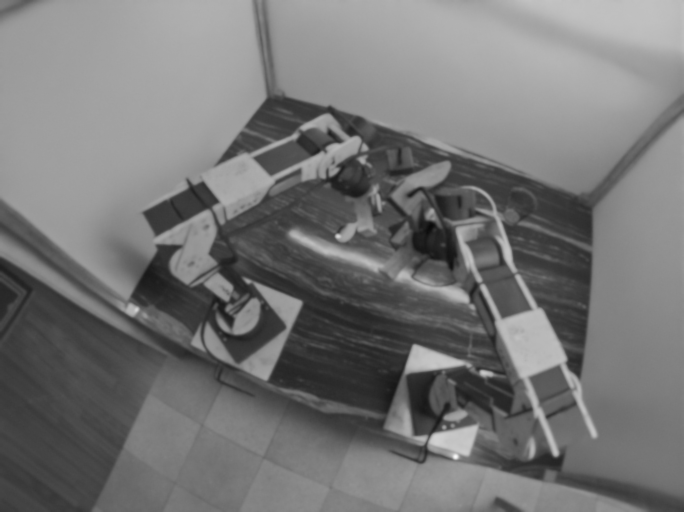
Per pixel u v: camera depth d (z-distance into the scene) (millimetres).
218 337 799
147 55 622
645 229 701
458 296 887
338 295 884
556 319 860
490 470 1357
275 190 481
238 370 796
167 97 743
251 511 1271
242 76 1004
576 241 968
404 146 1105
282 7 884
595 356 759
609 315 760
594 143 859
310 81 1105
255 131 1125
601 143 846
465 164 1080
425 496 1315
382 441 1425
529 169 1057
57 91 463
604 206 946
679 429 448
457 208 508
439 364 796
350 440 1426
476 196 1026
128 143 684
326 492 1323
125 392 1468
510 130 968
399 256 615
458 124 1034
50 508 1206
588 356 791
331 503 1302
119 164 682
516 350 384
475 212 525
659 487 446
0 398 1397
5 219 429
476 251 465
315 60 1023
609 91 712
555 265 931
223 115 999
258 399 1494
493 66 819
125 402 1447
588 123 818
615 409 603
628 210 799
